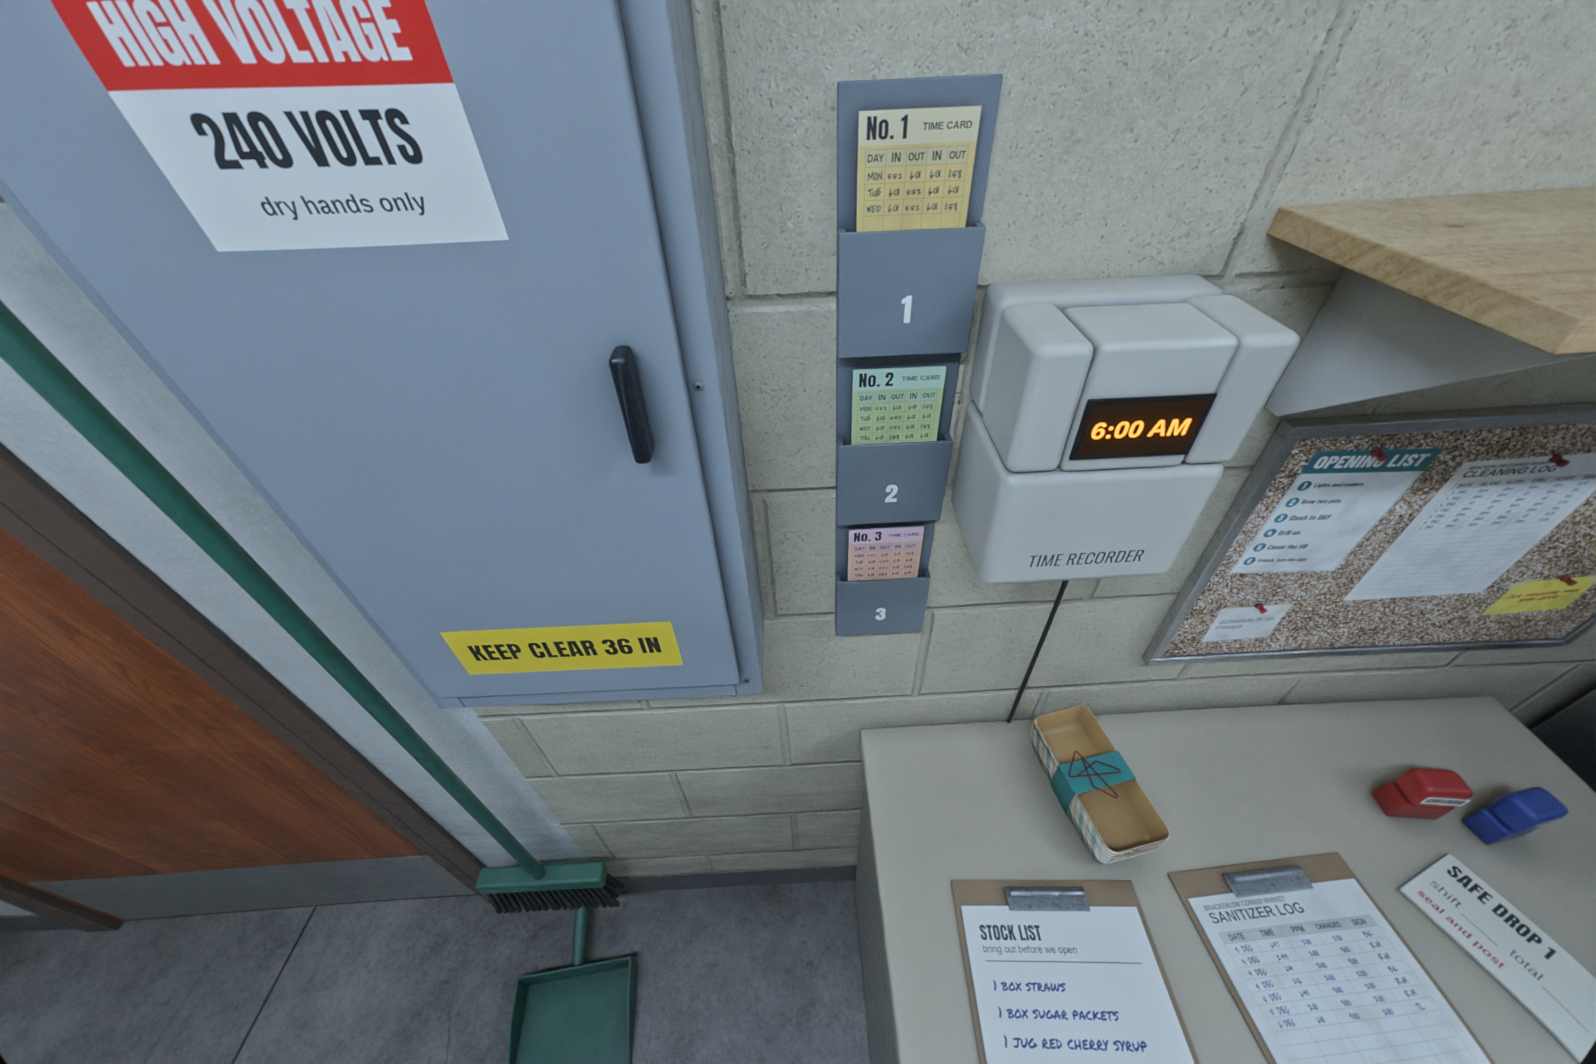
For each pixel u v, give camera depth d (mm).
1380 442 582
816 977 1277
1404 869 746
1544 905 713
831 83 386
